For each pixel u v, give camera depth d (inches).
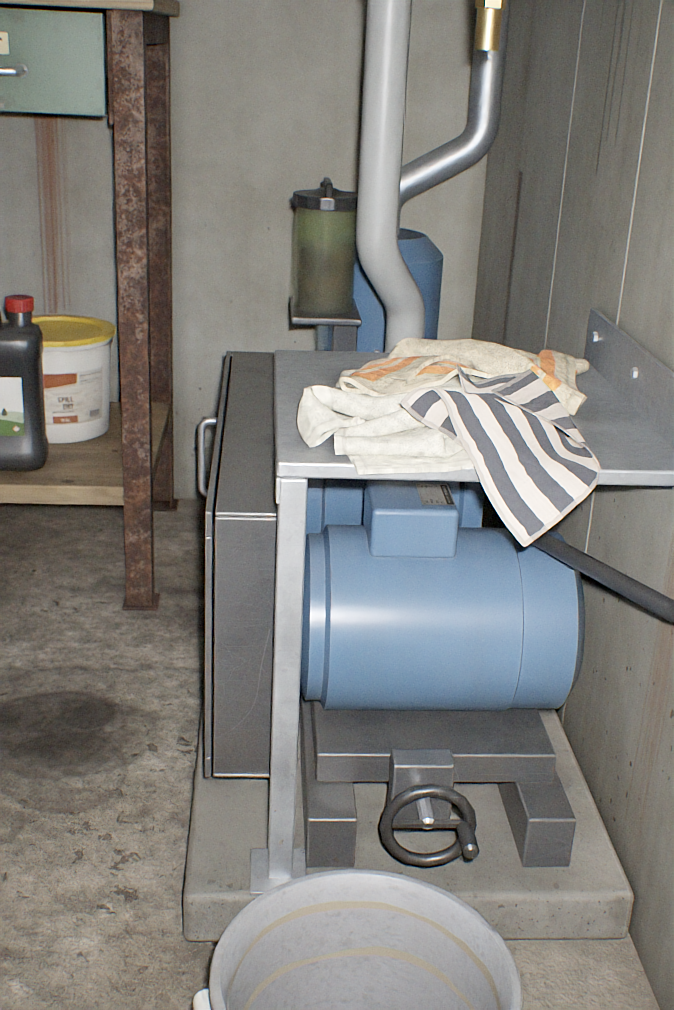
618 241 49.18
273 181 78.58
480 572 46.35
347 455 38.94
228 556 42.71
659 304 43.94
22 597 70.83
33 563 75.39
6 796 52.49
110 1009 41.35
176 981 42.71
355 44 75.64
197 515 84.17
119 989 42.23
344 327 63.40
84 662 63.91
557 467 38.77
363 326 68.30
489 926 34.63
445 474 38.60
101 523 82.01
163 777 54.37
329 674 45.78
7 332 65.90
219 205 78.97
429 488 47.95
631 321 47.23
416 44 75.86
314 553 46.96
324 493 56.97
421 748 46.86
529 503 38.44
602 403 46.21
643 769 44.64
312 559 46.69
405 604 45.57
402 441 38.24
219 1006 31.30
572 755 53.55
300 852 45.91
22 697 60.24
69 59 58.53
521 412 39.53
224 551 42.62
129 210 61.36
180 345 82.45
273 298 81.57
